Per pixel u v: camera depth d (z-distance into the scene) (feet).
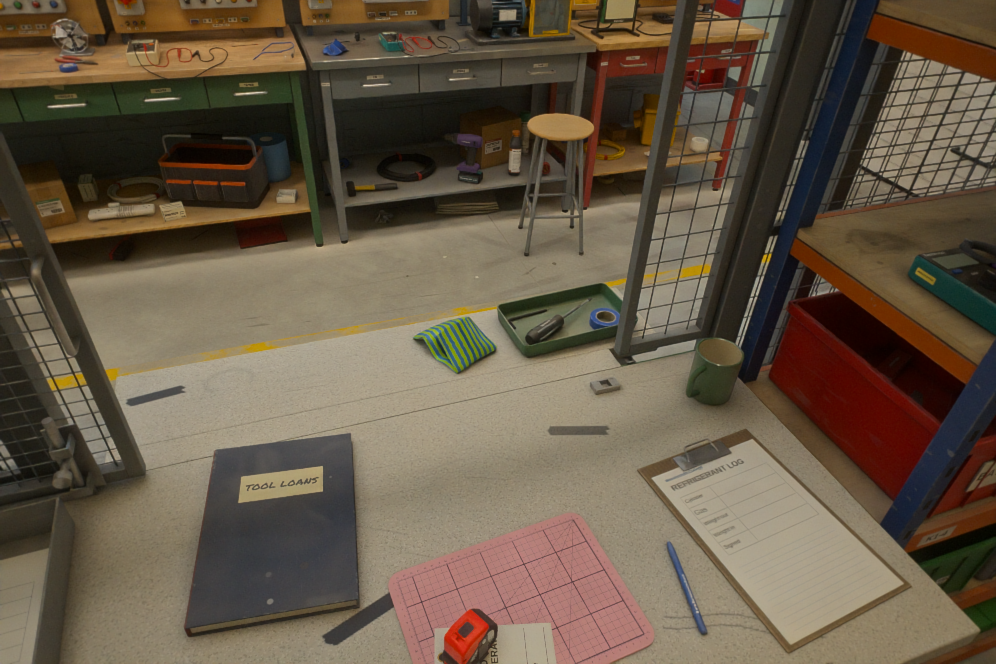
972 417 3.024
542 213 12.328
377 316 9.636
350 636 2.793
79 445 3.128
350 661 2.712
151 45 9.022
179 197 10.401
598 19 10.760
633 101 13.864
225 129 11.500
